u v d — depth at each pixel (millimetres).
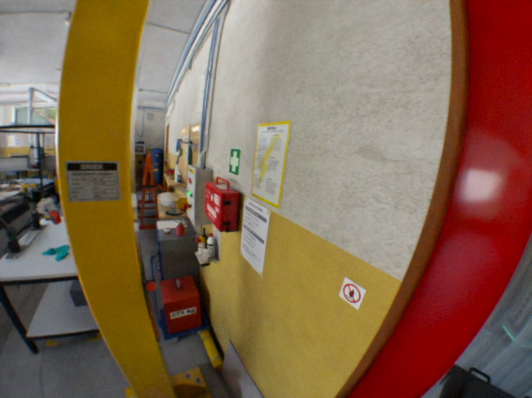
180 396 902
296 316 574
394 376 587
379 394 625
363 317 377
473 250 425
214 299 1398
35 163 2378
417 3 229
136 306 492
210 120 1283
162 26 1748
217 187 918
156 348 564
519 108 292
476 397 315
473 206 429
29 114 2538
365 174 376
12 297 1066
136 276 476
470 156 429
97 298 416
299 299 561
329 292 462
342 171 424
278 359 672
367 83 352
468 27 347
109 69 316
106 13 264
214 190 892
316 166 490
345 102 403
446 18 199
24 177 3822
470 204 437
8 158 2115
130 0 280
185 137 2113
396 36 282
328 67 432
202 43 1546
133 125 449
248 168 810
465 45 303
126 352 495
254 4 736
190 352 1346
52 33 1308
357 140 387
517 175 321
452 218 482
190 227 1831
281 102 601
